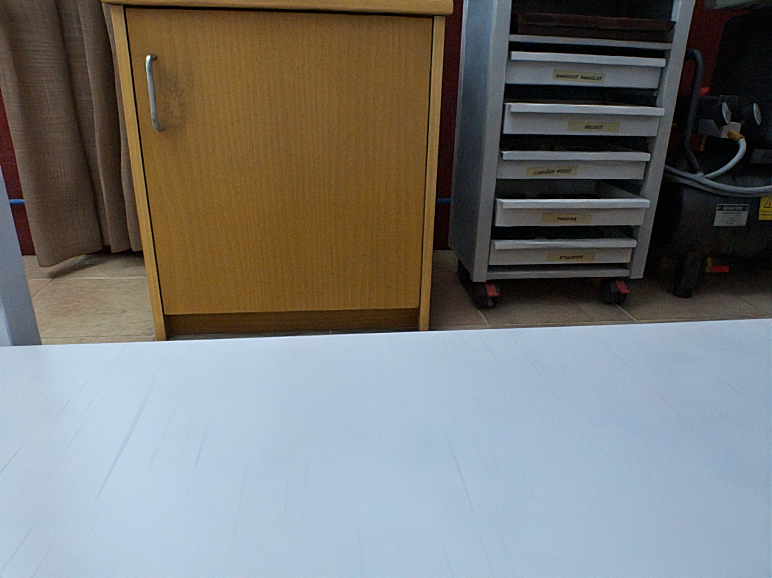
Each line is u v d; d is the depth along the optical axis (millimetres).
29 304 479
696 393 413
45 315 1056
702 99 1158
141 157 852
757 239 1180
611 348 478
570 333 503
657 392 413
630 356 465
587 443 353
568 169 1060
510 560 266
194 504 294
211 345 462
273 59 827
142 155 858
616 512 298
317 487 309
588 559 268
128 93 816
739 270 1428
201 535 275
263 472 319
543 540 278
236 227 912
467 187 1148
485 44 1004
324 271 960
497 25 937
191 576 252
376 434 355
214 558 262
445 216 1484
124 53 795
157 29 792
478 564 264
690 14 970
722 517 295
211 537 274
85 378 407
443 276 1323
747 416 385
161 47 801
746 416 385
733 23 1186
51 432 346
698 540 280
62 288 1184
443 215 1482
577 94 1232
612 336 500
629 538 280
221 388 401
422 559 266
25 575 251
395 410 381
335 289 975
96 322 1035
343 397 394
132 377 411
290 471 321
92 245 1289
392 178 916
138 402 381
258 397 391
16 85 1082
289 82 842
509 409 386
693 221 1145
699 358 465
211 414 371
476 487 313
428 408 384
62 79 1134
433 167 916
